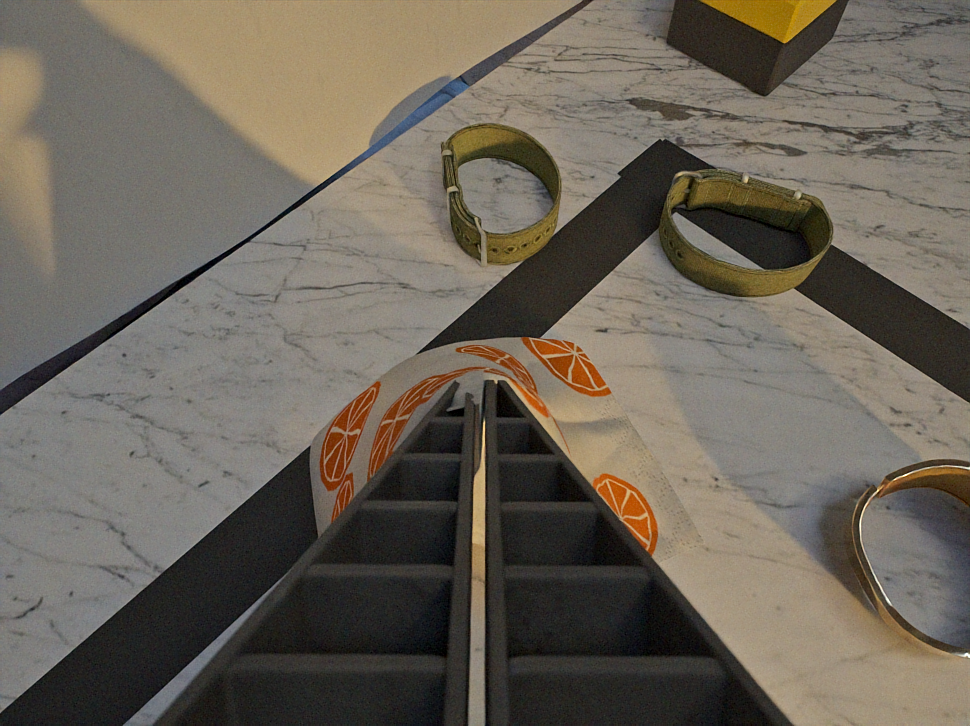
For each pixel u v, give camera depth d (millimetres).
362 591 85
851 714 246
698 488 287
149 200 305
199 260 344
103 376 318
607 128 388
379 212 362
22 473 296
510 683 70
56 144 264
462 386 146
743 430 299
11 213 268
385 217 360
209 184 320
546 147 381
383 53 352
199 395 312
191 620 266
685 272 335
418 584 85
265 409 308
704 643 74
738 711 69
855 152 375
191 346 325
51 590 272
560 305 331
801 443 296
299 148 347
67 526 285
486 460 114
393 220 359
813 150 377
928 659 254
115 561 277
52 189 273
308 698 71
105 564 277
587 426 286
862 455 293
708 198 350
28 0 229
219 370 318
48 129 258
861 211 356
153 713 251
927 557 272
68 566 277
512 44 1623
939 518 279
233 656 71
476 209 361
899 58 411
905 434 297
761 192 337
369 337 325
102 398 313
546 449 120
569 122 390
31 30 235
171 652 260
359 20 328
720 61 401
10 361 310
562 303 332
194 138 300
